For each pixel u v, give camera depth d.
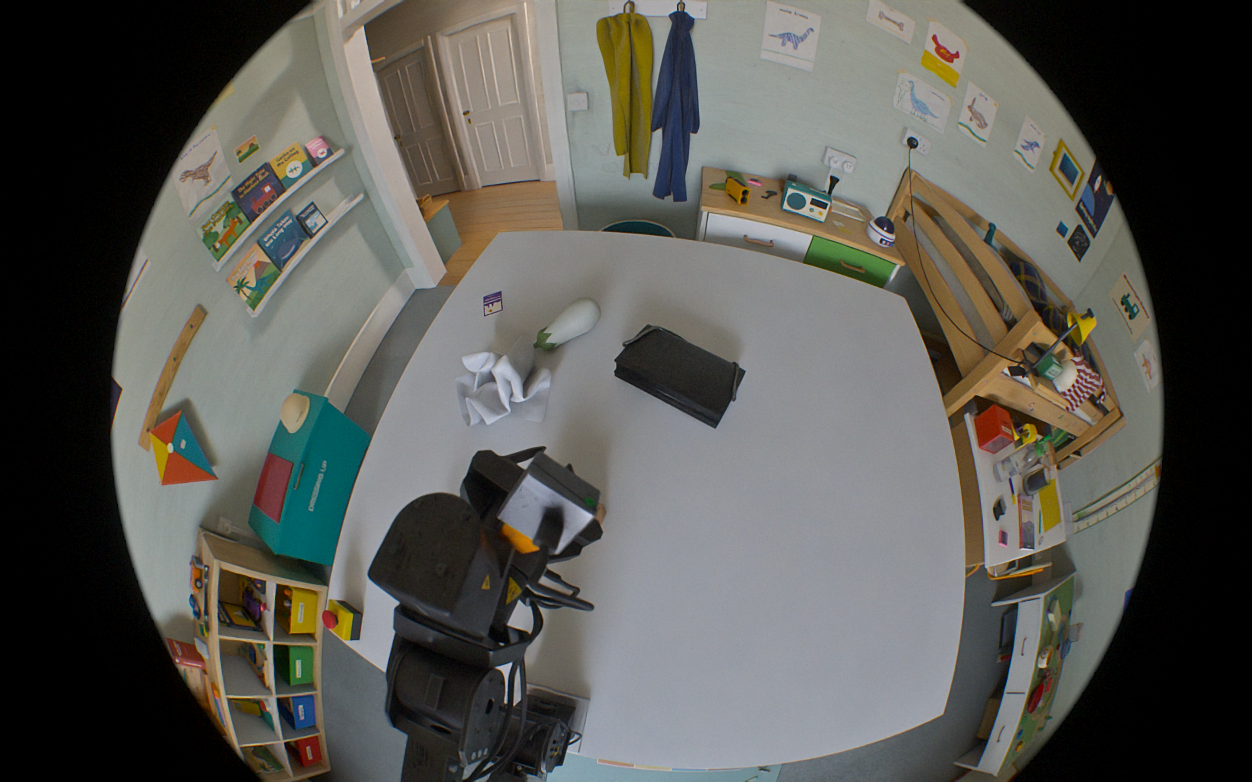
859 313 0.809
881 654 0.399
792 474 0.590
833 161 0.927
